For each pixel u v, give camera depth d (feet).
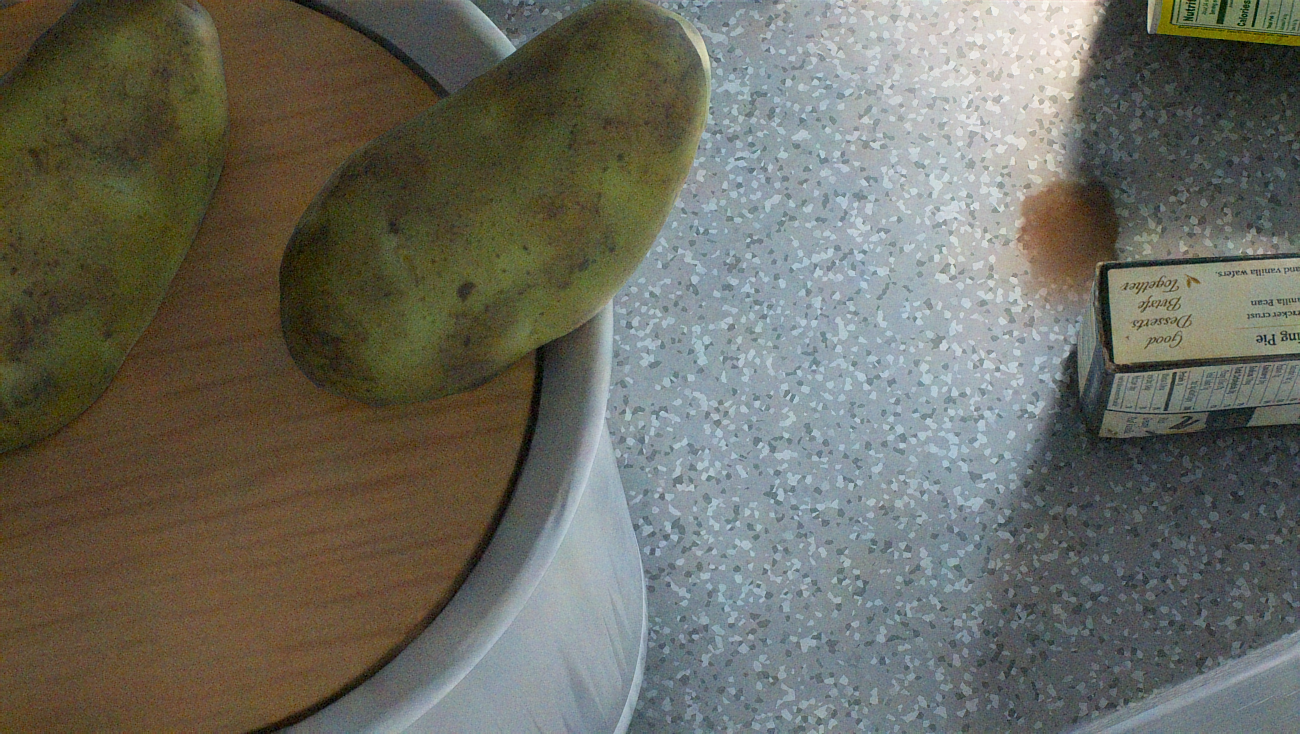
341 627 1.893
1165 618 2.935
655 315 3.062
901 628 2.951
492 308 1.789
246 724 1.877
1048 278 3.040
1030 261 3.050
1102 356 2.724
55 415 1.848
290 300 1.836
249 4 2.026
